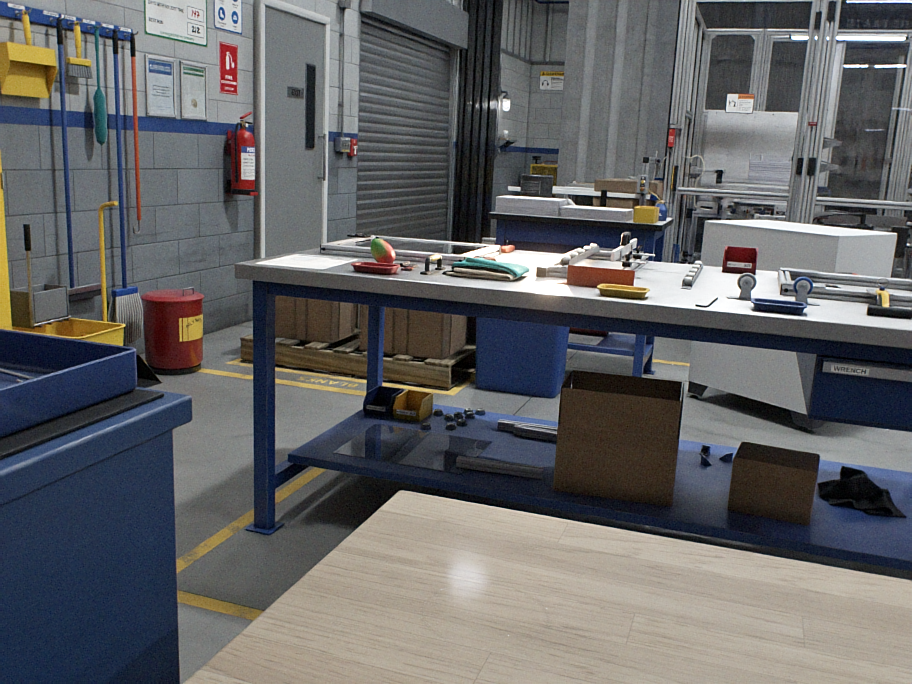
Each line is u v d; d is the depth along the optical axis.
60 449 0.495
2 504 0.459
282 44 5.775
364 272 2.436
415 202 8.586
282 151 5.933
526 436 3.039
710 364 4.349
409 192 8.406
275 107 5.784
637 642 0.522
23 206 3.939
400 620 0.534
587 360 5.192
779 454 2.482
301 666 0.482
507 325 4.326
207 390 4.195
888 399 2.040
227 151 5.399
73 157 4.193
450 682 0.474
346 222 7.087
